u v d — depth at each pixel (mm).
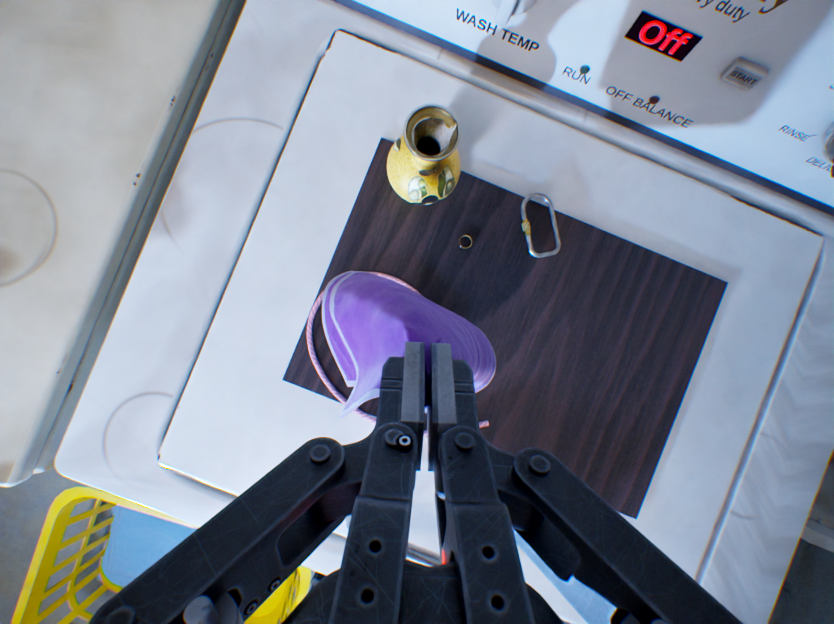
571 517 101
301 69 416
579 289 422
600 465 422
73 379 435
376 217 414
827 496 823
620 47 364
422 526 417
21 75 405
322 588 89
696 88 372
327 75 416
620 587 92
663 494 427
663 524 427
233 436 410
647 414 424
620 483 422
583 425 421
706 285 427
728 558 431
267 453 411
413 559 417
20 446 404
